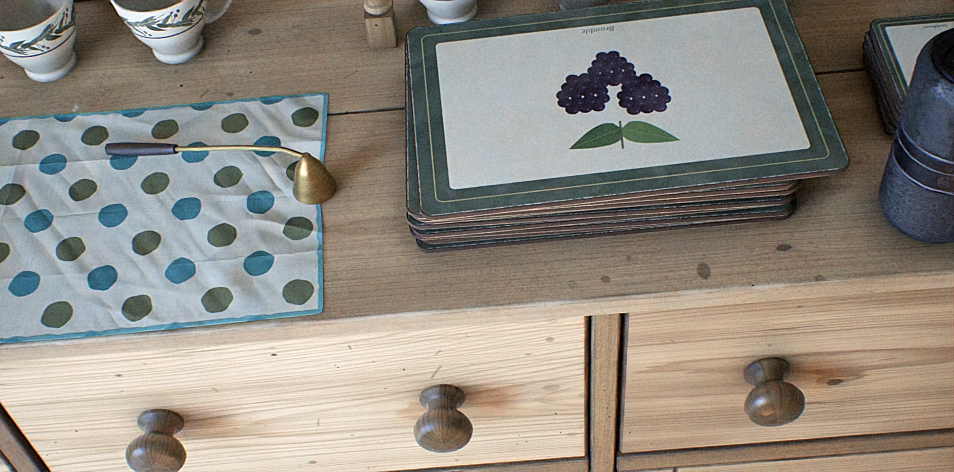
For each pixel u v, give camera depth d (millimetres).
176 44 1062
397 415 1055
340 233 944
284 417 1048
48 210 981
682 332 974
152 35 1044
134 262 939
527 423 1077
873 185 937
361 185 976
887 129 959
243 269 926
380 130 1015
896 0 1075
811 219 919
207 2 1144
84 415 1030
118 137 1031
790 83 944
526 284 899
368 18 1055
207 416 1041
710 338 983
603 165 902
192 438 1069
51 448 1071
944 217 862
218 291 914
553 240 920
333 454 1104
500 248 923
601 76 965
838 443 1129
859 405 1080
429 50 1000
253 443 1081
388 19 1056
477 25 1016
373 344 966
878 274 882
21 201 990
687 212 907
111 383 993
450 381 1015
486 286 900
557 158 910
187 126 1034
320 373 996
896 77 948
